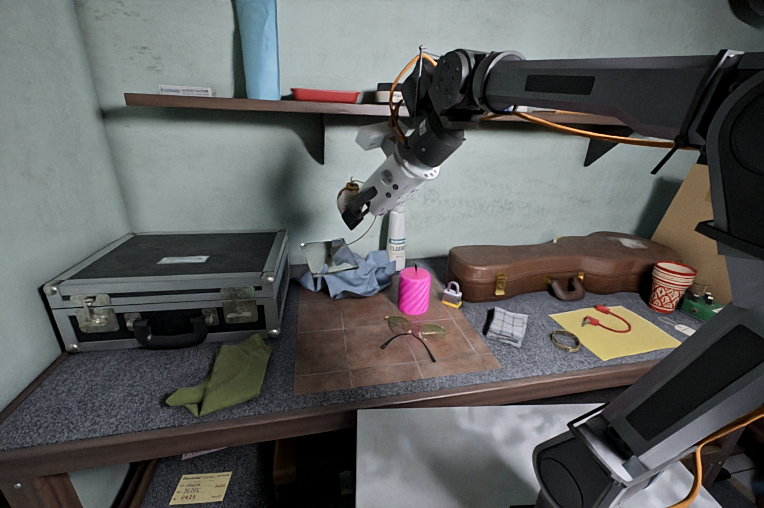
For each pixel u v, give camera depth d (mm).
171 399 494
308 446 696
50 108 616
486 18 866
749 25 1028
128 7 712
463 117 395
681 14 971
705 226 171
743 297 172
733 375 182
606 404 281
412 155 465
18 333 532
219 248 732
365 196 483
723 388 186
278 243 770
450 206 1039
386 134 479
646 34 971
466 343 676
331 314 755
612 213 1181
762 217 152
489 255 848
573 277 885
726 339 182
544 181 1077
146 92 772
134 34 730
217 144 842
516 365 622
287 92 832
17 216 539
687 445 212
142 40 737
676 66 188
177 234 802
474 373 599
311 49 810
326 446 698
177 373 572
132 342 617
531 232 1138
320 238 989
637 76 206
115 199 807
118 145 799
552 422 478
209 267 642
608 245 947
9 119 532
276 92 725
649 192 1182
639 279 893
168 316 612
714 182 167
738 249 159
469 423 471
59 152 634
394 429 457
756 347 172
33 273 565
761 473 1273
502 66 302
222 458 766
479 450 433
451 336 696
